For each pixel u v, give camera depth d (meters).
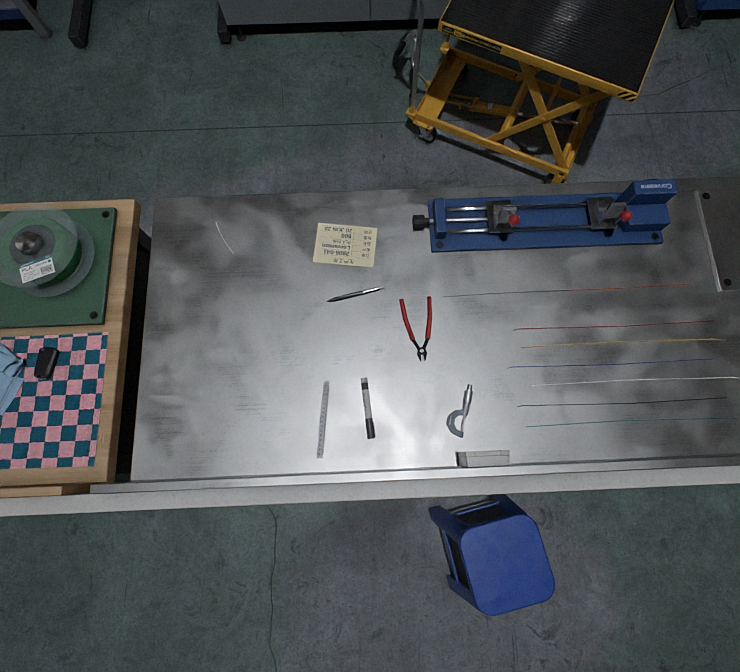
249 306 1.082
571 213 1.131
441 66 2.143
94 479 0.984
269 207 1.147
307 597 1.694
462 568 1.719
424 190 1.160
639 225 1.088
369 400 1.014
